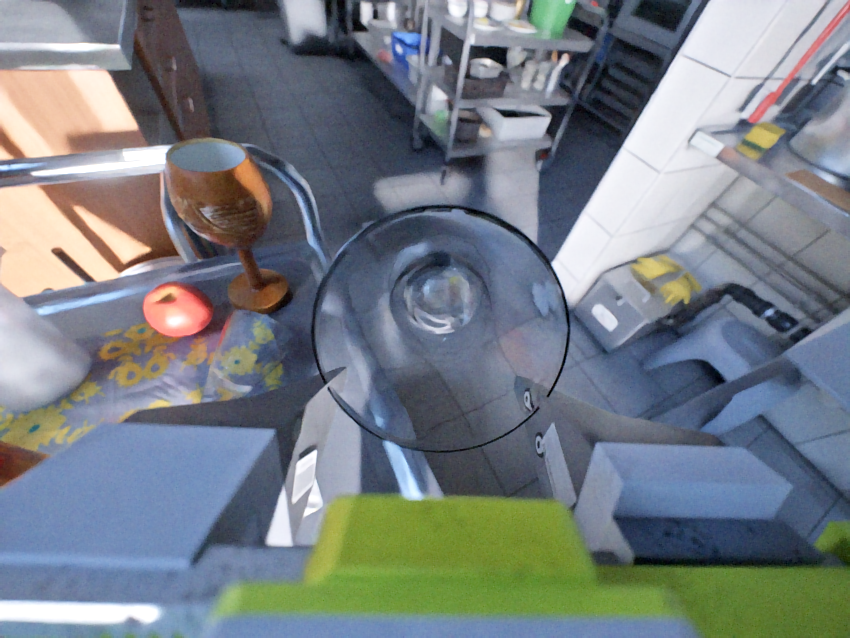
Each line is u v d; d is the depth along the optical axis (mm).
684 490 65
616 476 66
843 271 1074
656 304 1275
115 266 886
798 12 692
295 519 84
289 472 78
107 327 369
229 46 3019
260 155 381
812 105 1031
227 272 441
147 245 882
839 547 68
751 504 67
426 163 2261
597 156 2778
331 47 3428
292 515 82
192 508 51
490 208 2045
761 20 698
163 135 917
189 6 3558
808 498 1206
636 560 60
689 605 53
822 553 68
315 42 3134
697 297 1341
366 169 2098
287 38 3196
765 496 66
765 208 1203
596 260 1257
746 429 1349
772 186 755
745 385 933
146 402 327
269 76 2744
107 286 392
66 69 581
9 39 537
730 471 68
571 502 82
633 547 61
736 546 62
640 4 2559
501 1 1806
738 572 58
